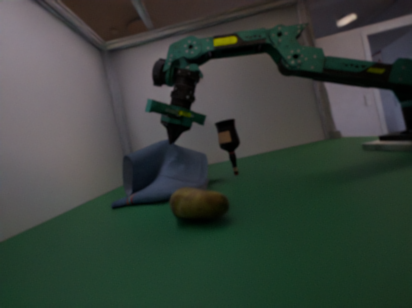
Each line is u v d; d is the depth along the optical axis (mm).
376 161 419
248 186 448
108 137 990
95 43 1040
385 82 460
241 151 1104
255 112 1096
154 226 325
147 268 207
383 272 138
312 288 137
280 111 1088
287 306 128
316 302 126
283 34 482
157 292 167
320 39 3256
